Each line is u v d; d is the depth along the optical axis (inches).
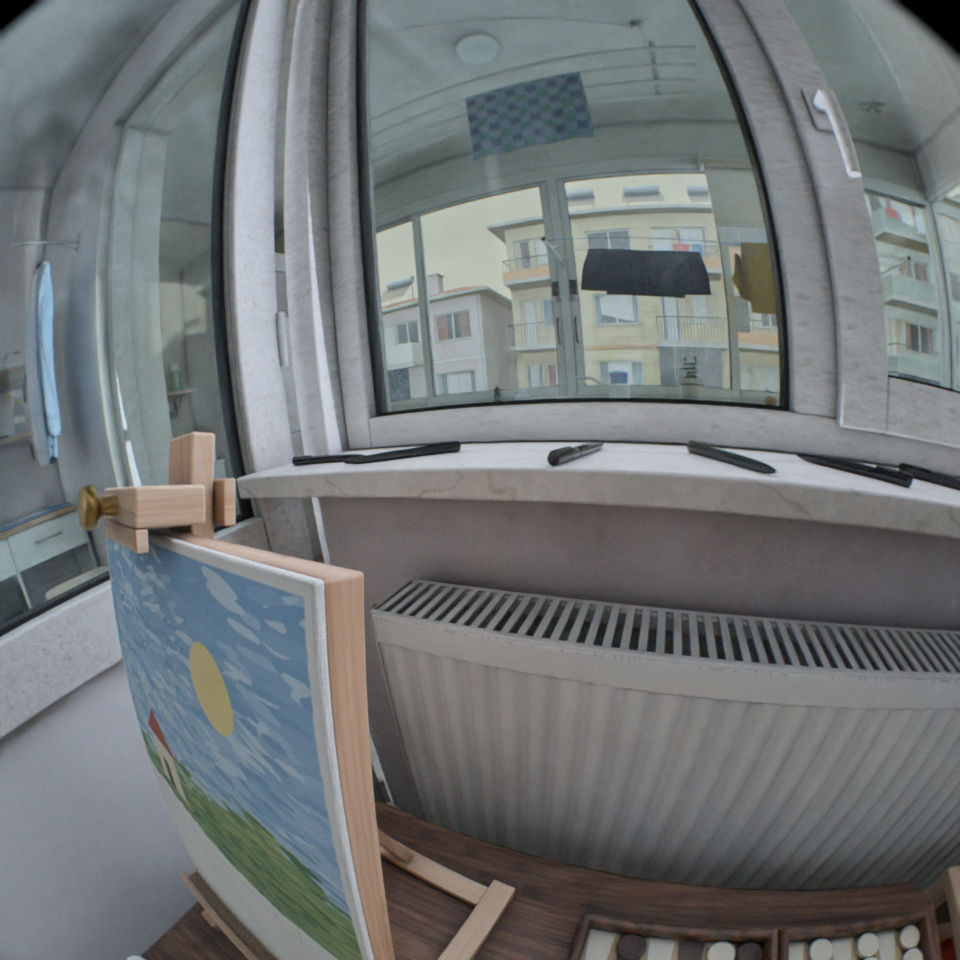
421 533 21.31
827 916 8.39
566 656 14.42
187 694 6.46
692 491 10.96
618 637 15.71
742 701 11.94
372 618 18.08
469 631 16.01
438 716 18.81
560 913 12.87
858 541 12.03
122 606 9.15
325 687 3.95
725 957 8.62
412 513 21.11
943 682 7.71
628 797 15.98
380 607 18.34
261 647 4.44
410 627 17.21
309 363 22.38
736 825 13.74
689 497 11.06
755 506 10.20
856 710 9.88
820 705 10.53
